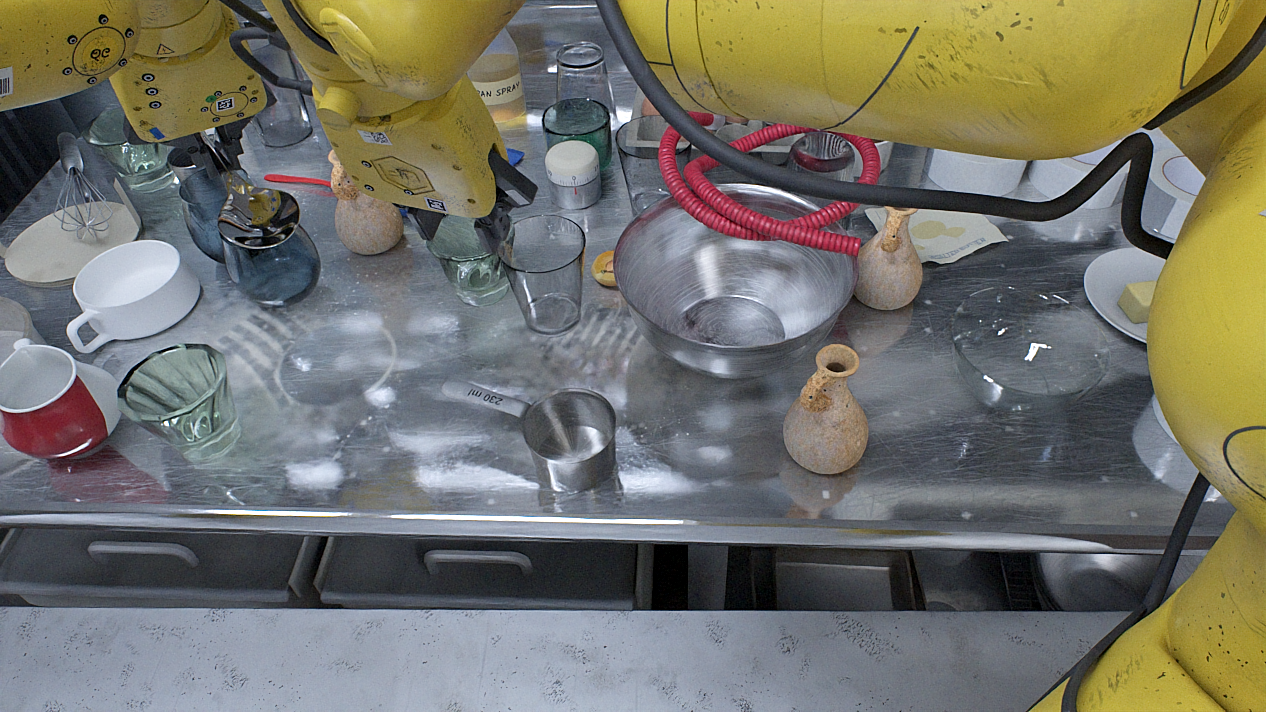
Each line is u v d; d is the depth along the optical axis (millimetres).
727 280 888
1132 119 208
